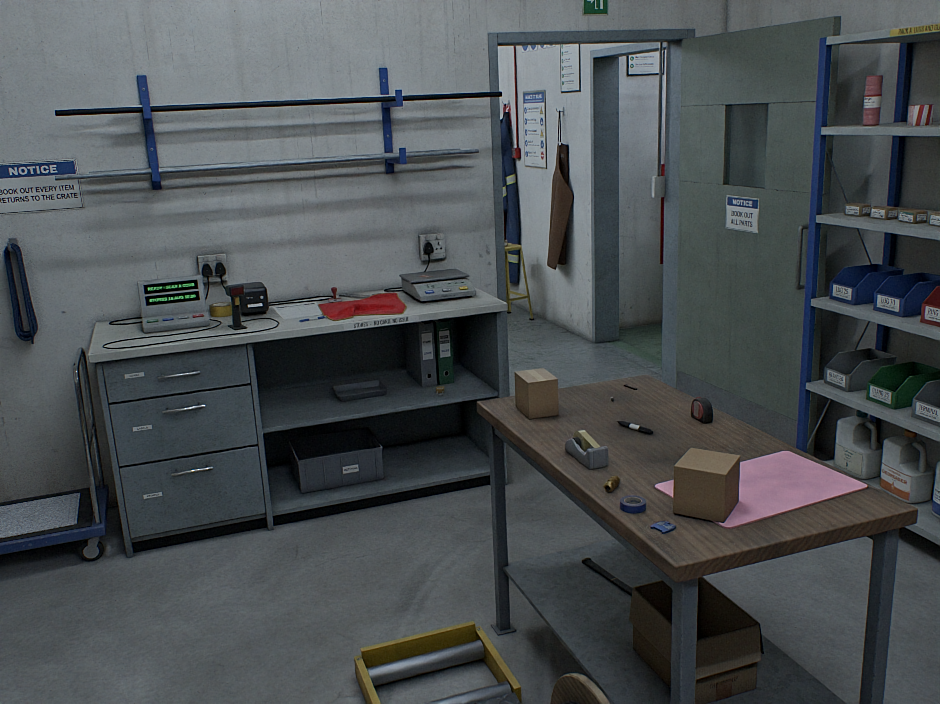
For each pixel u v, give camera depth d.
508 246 7.458
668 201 5.109
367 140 4.285
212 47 3.954
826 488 2.143
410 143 4.360
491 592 3.362
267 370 4.363
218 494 3.832
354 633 3.139
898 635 2.976
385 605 3.308
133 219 4.013
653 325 7.237
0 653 3.121
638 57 6.655
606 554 3.089
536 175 7.407
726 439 2.492
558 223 6.880
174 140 3.992
